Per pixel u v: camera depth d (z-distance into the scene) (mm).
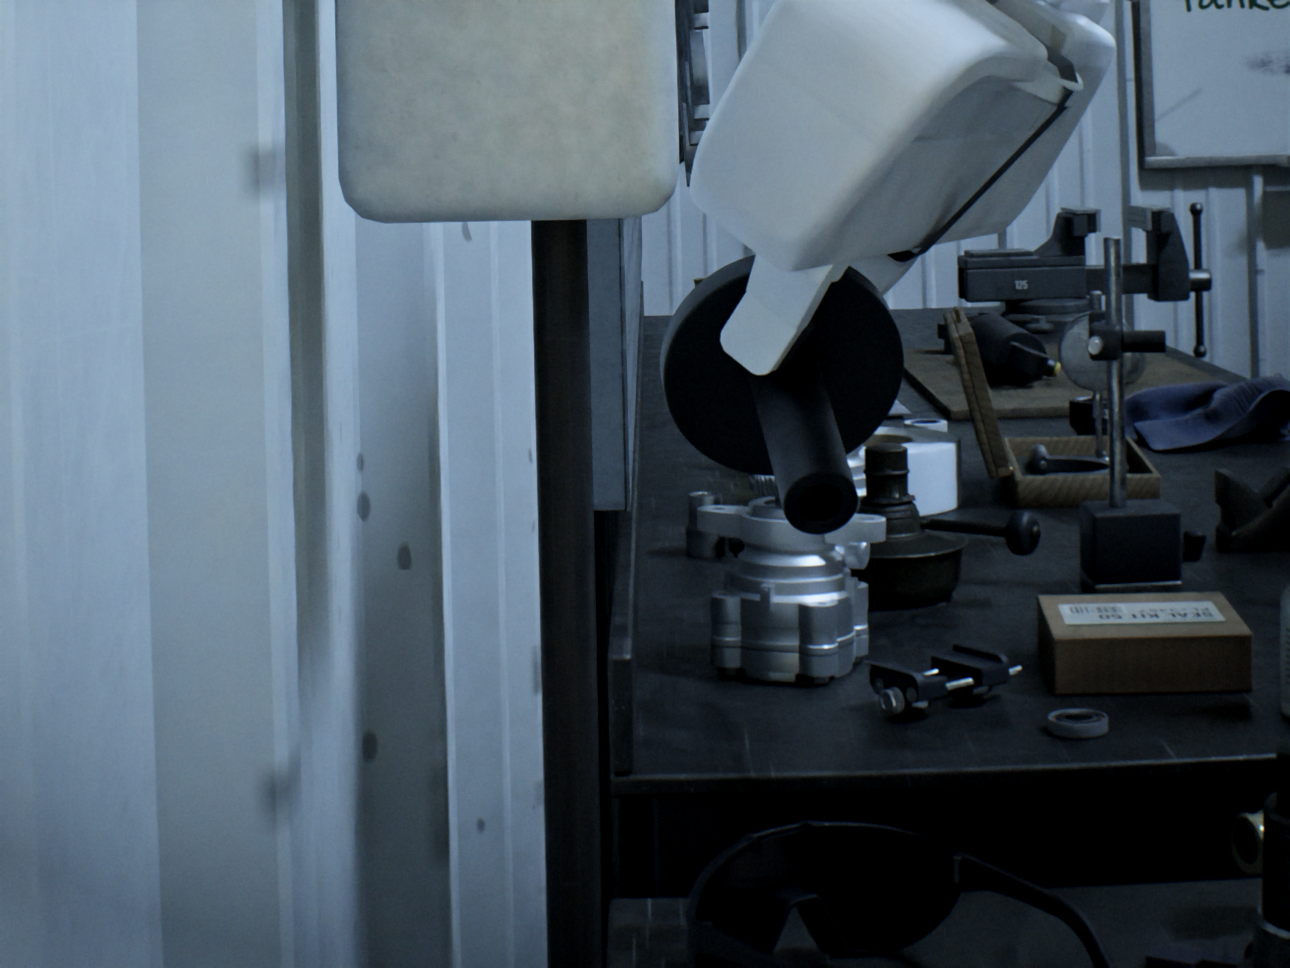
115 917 283
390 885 528
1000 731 1080
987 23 521
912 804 1054
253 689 311
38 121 263
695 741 1089
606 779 2110
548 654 407
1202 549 1397
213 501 311
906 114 499
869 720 1114
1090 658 1140
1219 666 1127
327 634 458
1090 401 2010
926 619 1343
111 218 298
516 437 988
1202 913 906
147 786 303
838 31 509
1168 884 946
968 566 1500
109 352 294
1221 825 1040
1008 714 1111
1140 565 1380
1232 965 828
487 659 759
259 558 313
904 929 885
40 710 240
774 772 1030
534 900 976
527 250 996
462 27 371
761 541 1217
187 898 305
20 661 235
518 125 369
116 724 289
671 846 1054
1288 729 1048
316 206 464
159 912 303
